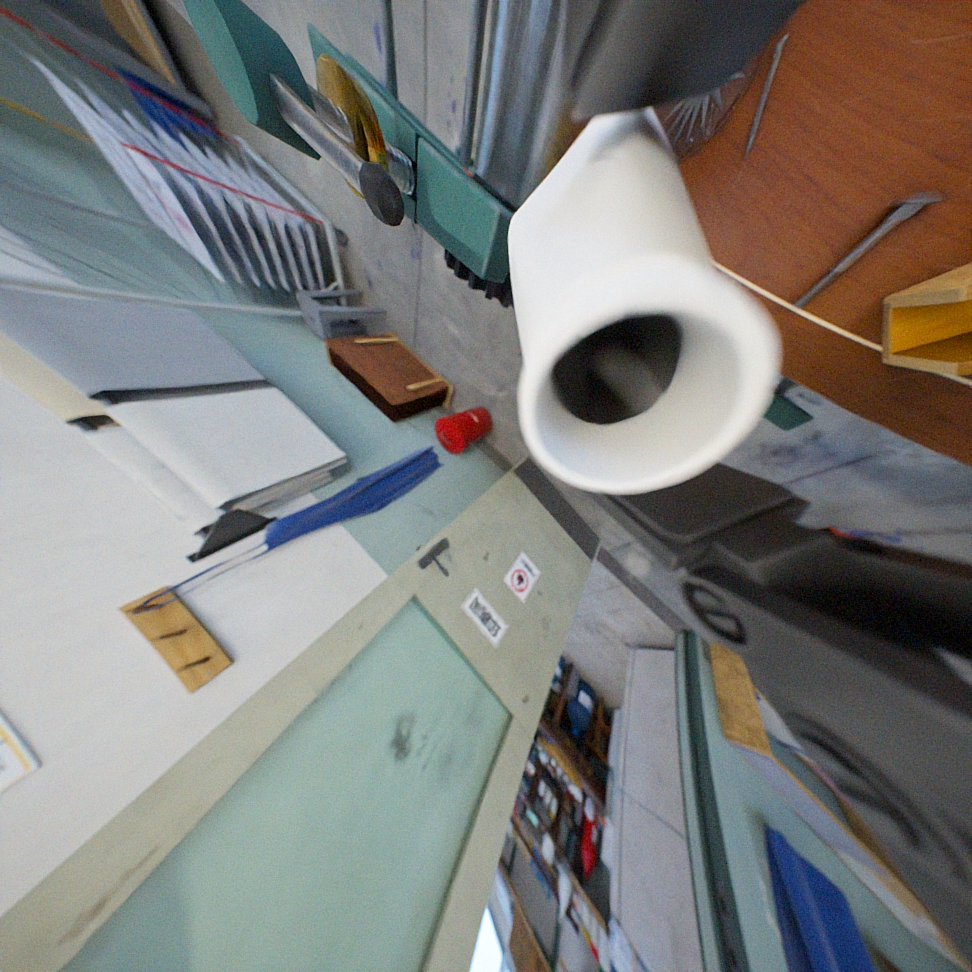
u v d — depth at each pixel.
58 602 0.792
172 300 1.402
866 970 0.995
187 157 1.472
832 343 0.277
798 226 0.258
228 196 1.445
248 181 1.636
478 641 0.978
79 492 0.926
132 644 0.781
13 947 0.515
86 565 0.839
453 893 0.709
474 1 0.393
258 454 1.006
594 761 3.061
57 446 0.980
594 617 2.268
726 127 0.258
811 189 0.249
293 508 1.105
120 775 0.689
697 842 1.148
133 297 1.331
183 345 1.169
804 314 0.277
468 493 1.550
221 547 0.945
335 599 0.978
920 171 0.230
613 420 0.109
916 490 0.861
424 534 1.274
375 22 1.098
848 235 0.250
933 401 0.270
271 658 0.839
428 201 0.216
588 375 0.166
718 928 1.005
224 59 0.146
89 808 0.667
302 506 1.124
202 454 0.937
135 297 1.334
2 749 0.678
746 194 0.264
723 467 0.056
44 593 0.795
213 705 0.763
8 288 1.063
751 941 0.999
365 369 1.558
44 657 0.744
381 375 1.585
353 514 1.171
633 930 1.254
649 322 0.126
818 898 1.065
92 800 0.671
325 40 0.213
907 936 1.240
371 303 1.898
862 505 0.931
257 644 0.845
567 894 2.465
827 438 0.887
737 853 1.101
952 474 0.818
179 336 1.190
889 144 0.231
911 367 0.241
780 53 0.235
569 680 2.927
